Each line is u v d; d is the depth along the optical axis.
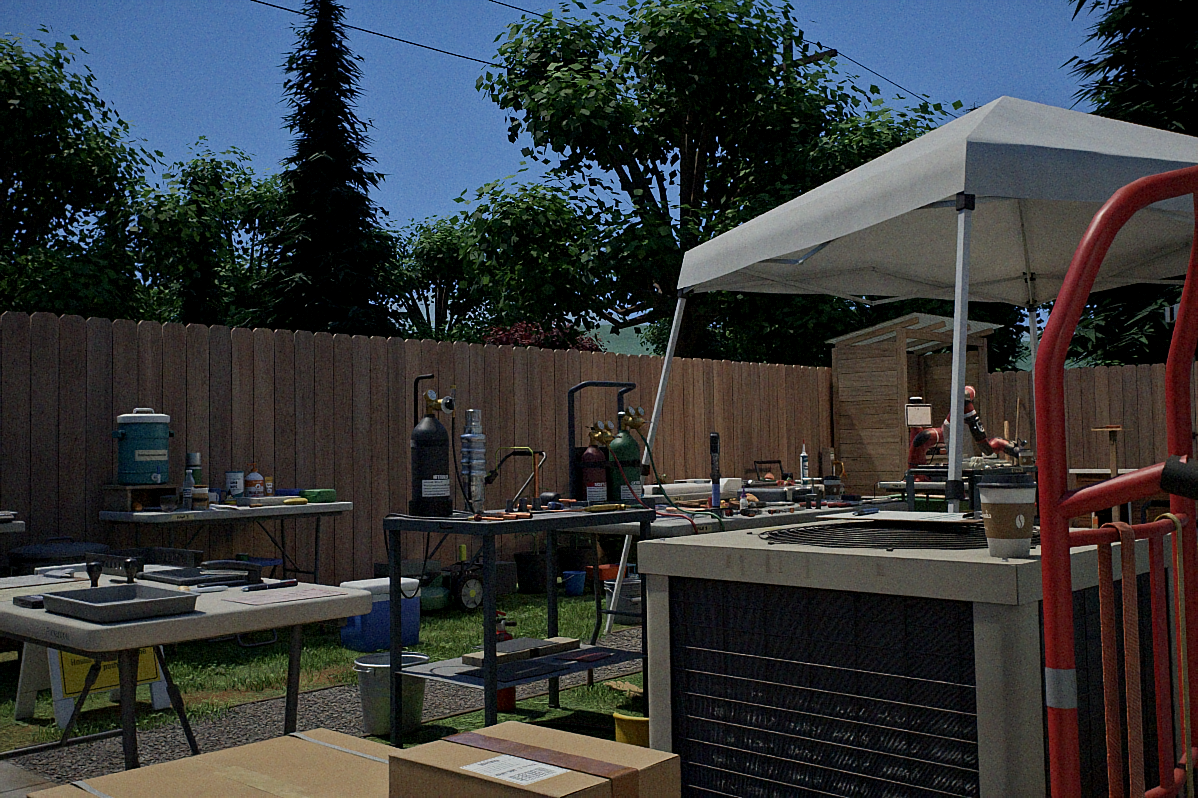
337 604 2.423
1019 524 1.814
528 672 4.009
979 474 6.626
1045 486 1.082
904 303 18.551
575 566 8.534
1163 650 1.196
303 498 6.501
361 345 7.672
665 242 17.754
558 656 4.292
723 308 18.617
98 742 4.266
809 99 20.684
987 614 1.759
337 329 47.734
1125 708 2.059
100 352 6.414
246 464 7.026
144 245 20.369
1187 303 1.329
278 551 7.160
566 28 19.981
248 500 6.463
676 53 17.482
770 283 6.452
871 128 17.868
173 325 6.728
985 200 3.983
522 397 8.714
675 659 2.186
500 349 8.573
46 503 6.172
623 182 19.428
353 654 5.948
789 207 5.853
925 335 11.613
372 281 47.557
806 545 2.091
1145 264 6.337
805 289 6.534
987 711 1.756
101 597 2.380
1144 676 2.135
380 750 2.073
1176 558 1.351
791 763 2.007
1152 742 2.149
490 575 3.764
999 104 5.214
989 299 7.074
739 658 2.086
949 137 5.394
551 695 4.653
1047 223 6.508
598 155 18.557
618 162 20.915
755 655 2.062
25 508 6.095
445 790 1.407
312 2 48.841
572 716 4.516
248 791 1.844
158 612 2.175
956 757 1.803
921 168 4.203
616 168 19.237
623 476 4.711
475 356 8.391
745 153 20.953
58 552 5.641
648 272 18.687
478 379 8.403
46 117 20.084
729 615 2.103
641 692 4.836
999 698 1.744
